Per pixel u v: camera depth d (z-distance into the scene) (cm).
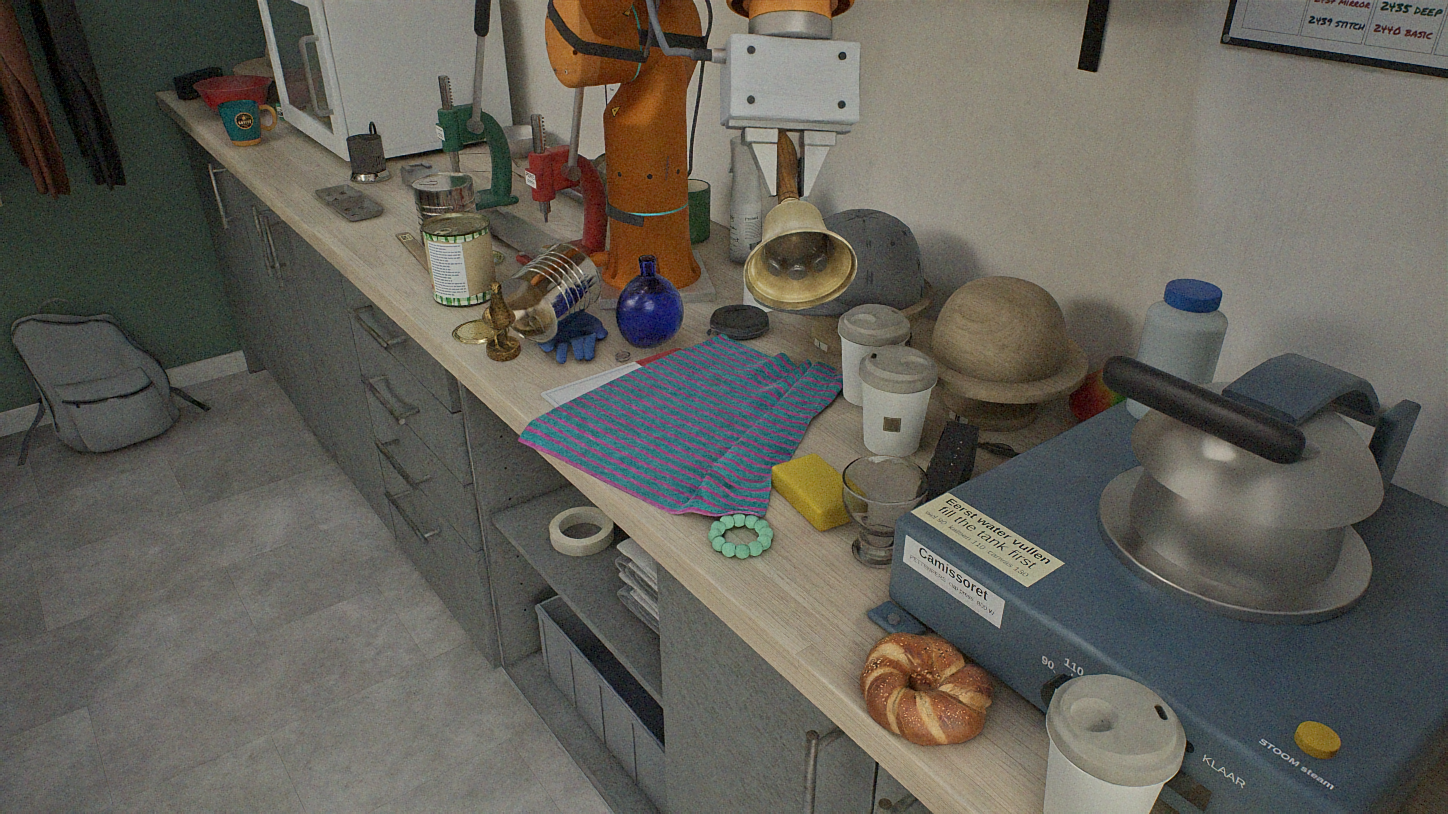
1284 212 103.7
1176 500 80.6
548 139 232.3
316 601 229.0
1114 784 64.7
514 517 170.5
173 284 304.5
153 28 275.0
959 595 84.5
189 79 268.4
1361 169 96.7
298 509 260.2
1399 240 95.9
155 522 255.3
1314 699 70.1
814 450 116.9
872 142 148.4
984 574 82.0
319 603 228.4
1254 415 66.9
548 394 128.2
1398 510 89.6
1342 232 99.8
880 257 128.9
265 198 205.2
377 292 159.5
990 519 88.5
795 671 88.7
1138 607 78.4
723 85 75.5
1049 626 77.1
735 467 112.0
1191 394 69.7
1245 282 109.4
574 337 142.1
